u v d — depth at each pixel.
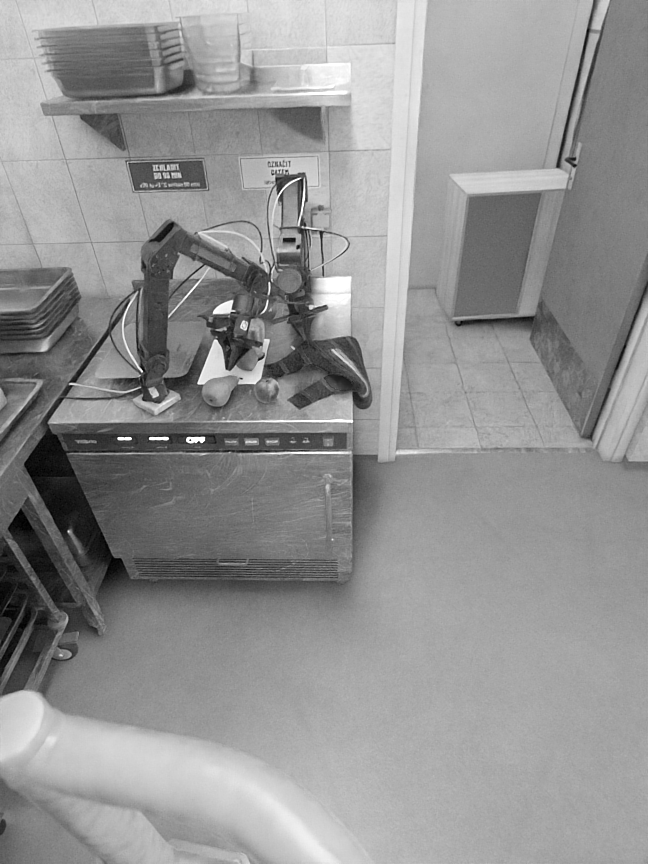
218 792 0.568
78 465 1.492
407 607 1.901
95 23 1.488
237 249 1.883
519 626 1.829
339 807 1.438
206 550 1.716
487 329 3.443
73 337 1.737
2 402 1.429
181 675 1.737
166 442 1.429
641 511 2.209
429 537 2.142
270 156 1.685
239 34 1.492
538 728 1.574
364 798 1.452
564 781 1.467
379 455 2.466
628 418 2.287
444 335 3.403
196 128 1.645
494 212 3.015
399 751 1.540
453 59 3.056
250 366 1.512
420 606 1.902
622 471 2.394
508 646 1.775
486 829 1.389
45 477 1.940
